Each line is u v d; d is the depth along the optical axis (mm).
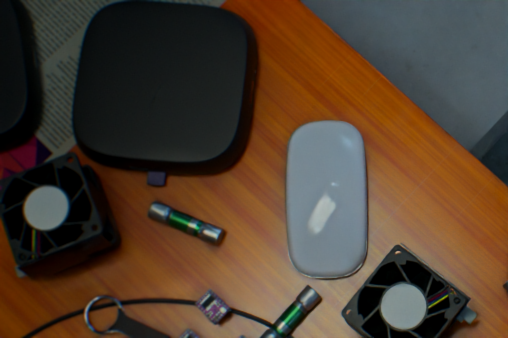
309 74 832
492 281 800
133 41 809
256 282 799
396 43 1188
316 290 798
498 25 1193
